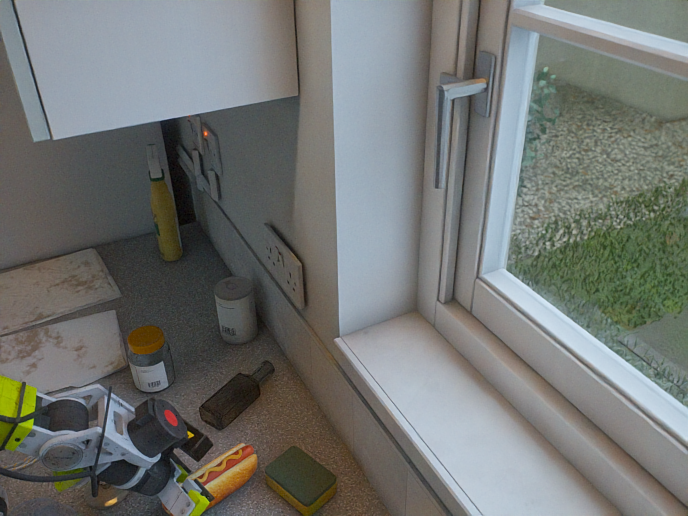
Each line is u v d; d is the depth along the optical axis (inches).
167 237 57.48
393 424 31.97
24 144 54.72
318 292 38.30
